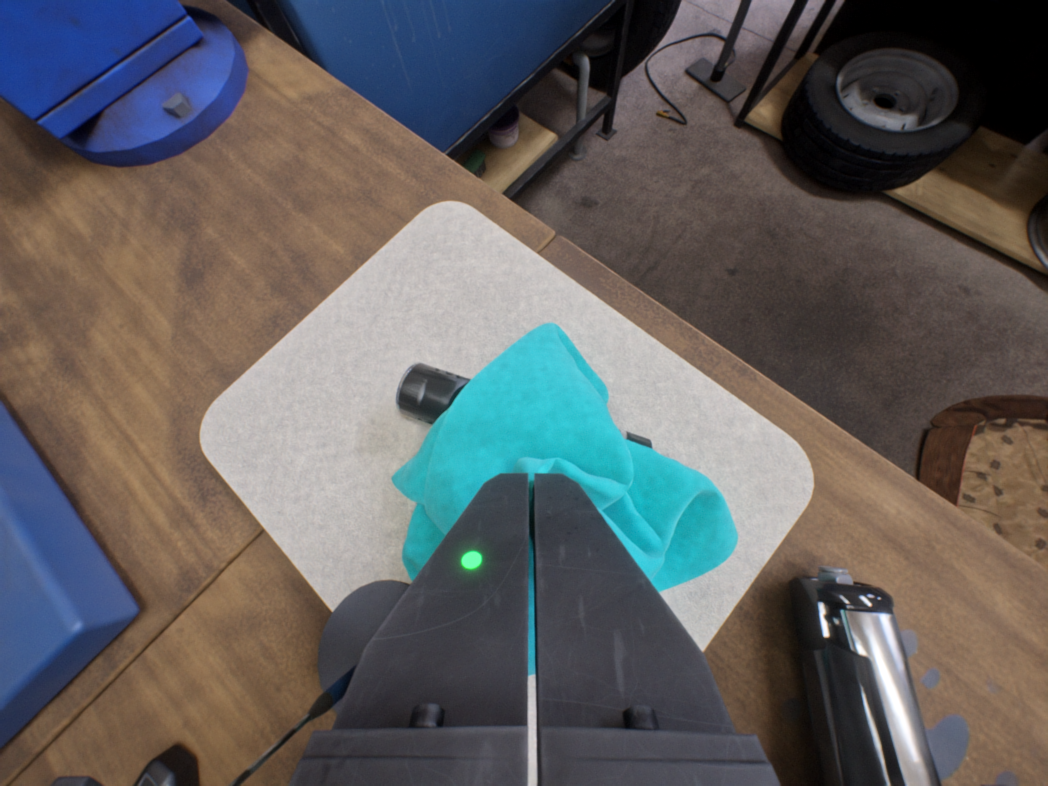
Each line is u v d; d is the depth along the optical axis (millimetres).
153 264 234
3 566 159
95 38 220
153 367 214
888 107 1260
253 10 504
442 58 721
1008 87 1172
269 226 236
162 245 238
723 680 154
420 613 78
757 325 1138
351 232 230
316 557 175
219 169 252
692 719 62
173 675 170
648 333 198
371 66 637
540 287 205
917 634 154
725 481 171
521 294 205
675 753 53
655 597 82
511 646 72
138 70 239
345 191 239
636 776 51
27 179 262
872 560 162
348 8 564
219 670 169
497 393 152
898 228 1190
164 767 151
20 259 243
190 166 255
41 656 148
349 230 230
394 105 708
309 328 209
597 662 69
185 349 216
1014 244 1096
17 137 274
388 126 251
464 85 794
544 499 110
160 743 163
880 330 1106
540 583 84
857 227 1202
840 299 1141
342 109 259
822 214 1224
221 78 256
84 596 160
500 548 93
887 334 1101
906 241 1176
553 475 120
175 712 166
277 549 182
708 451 175
